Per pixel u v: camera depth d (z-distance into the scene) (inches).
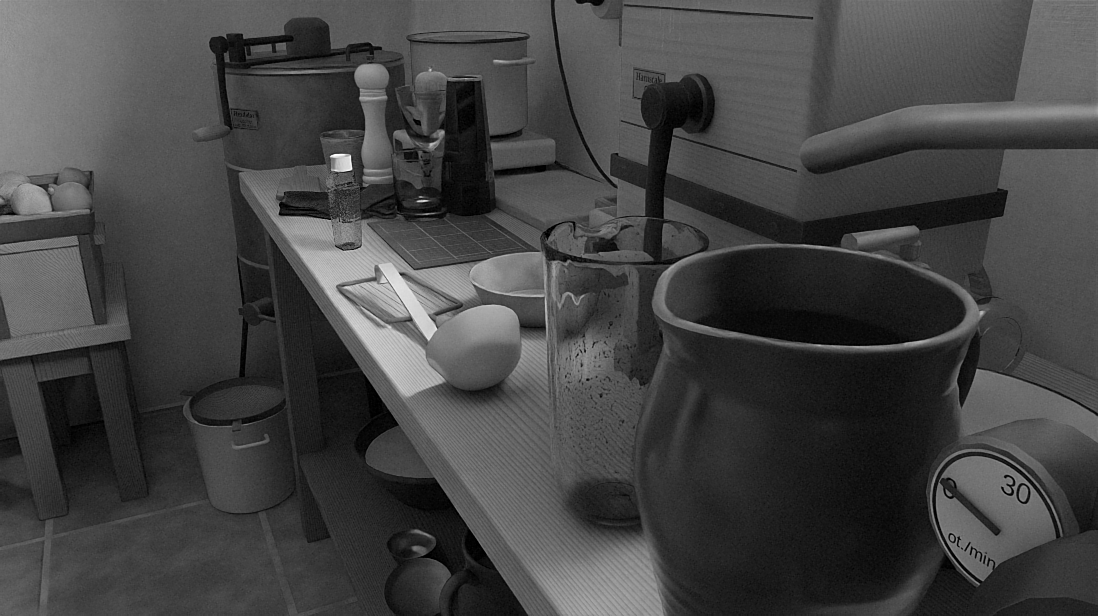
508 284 40.50
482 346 29.76
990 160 25.00
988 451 11.29
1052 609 9.80
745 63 23.77
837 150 14.10
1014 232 34.57
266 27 89.82
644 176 29.20
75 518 78.75
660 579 17.51
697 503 15.33
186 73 88.05
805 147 14.62
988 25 23.21
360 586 56.62
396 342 35.85
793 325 19.06
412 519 63.44
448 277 43.29
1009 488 11.09
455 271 44.13
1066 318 33.20
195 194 92.26
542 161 64.58
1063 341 33.46
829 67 21.44
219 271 96.00
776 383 14.12
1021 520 11.01
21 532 76.84
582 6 62.35
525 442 28.27
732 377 14.55
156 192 90.56
